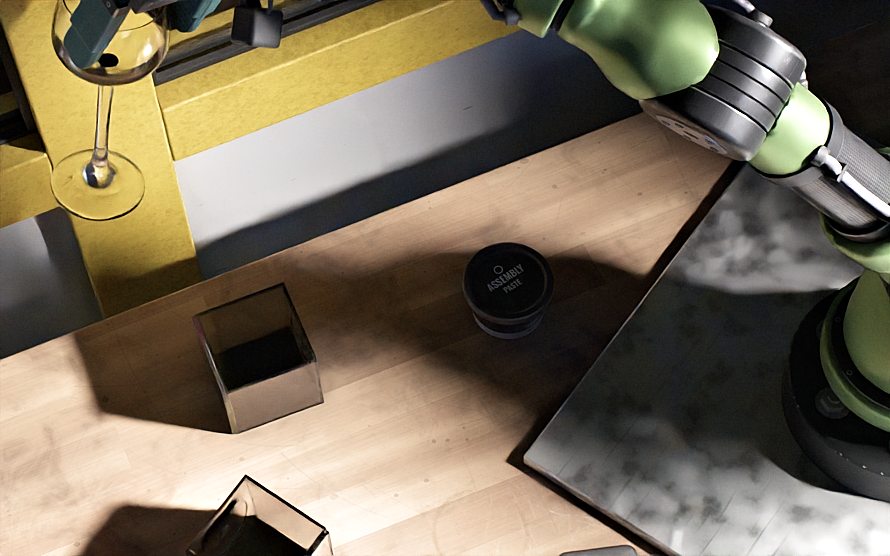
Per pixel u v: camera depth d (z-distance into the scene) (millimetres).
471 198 1742
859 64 1750
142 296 1895
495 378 1646
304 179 1872
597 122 1965
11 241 1794
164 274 1877
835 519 1521
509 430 1619
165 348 1712
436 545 1577
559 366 1642
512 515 1580
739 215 1674
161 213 1795
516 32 1797
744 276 1643
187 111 1687
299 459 1636
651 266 1678
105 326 1733
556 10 1166
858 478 1510
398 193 1947
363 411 1650
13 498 1659
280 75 1690
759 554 1516
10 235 1786
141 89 1642
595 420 1596
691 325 1627
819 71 1753
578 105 1929
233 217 1884
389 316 1693
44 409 1699
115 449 1668
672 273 1655
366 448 1631
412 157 1904
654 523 1543
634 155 1738
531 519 1576
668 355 1616
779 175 1239
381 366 1669
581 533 1563
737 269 1647
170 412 1678
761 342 1609
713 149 1194
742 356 1605
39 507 1651
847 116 1724
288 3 1714
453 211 1738
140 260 1844
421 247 1724
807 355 1548
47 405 1701
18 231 1785
